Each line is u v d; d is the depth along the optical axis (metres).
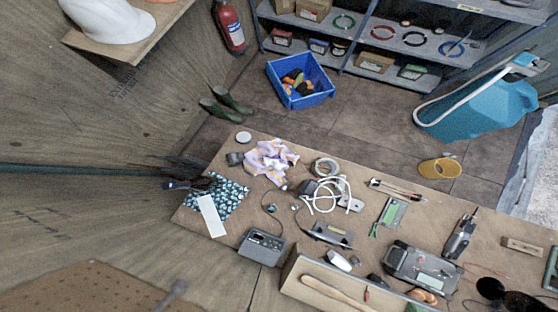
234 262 0.672
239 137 0.859
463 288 0.711
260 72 2.010
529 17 0.974
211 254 0.671
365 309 0.537
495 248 0.740
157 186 1.278
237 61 1.808
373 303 0.572
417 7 1.414
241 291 0.534
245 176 0.846
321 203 0.805
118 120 1.072
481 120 1.308
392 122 1.818
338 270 0.590
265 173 0.843
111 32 0.656
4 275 0.348
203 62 1.419
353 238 0.759
